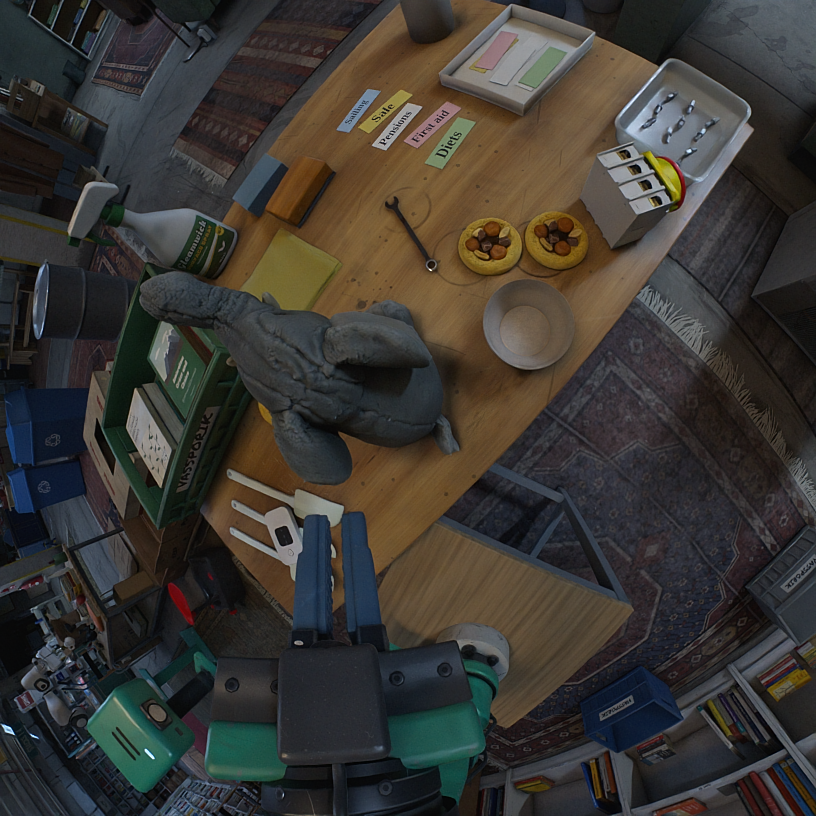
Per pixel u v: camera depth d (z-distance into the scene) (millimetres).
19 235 1287
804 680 551
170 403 512
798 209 525
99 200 224
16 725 2475
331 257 396
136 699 167
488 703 348
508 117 285
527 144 287
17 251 1342
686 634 910
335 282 402
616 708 911
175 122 1424
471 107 296
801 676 557
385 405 273
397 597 522
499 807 1118
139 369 503
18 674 3925
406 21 255
